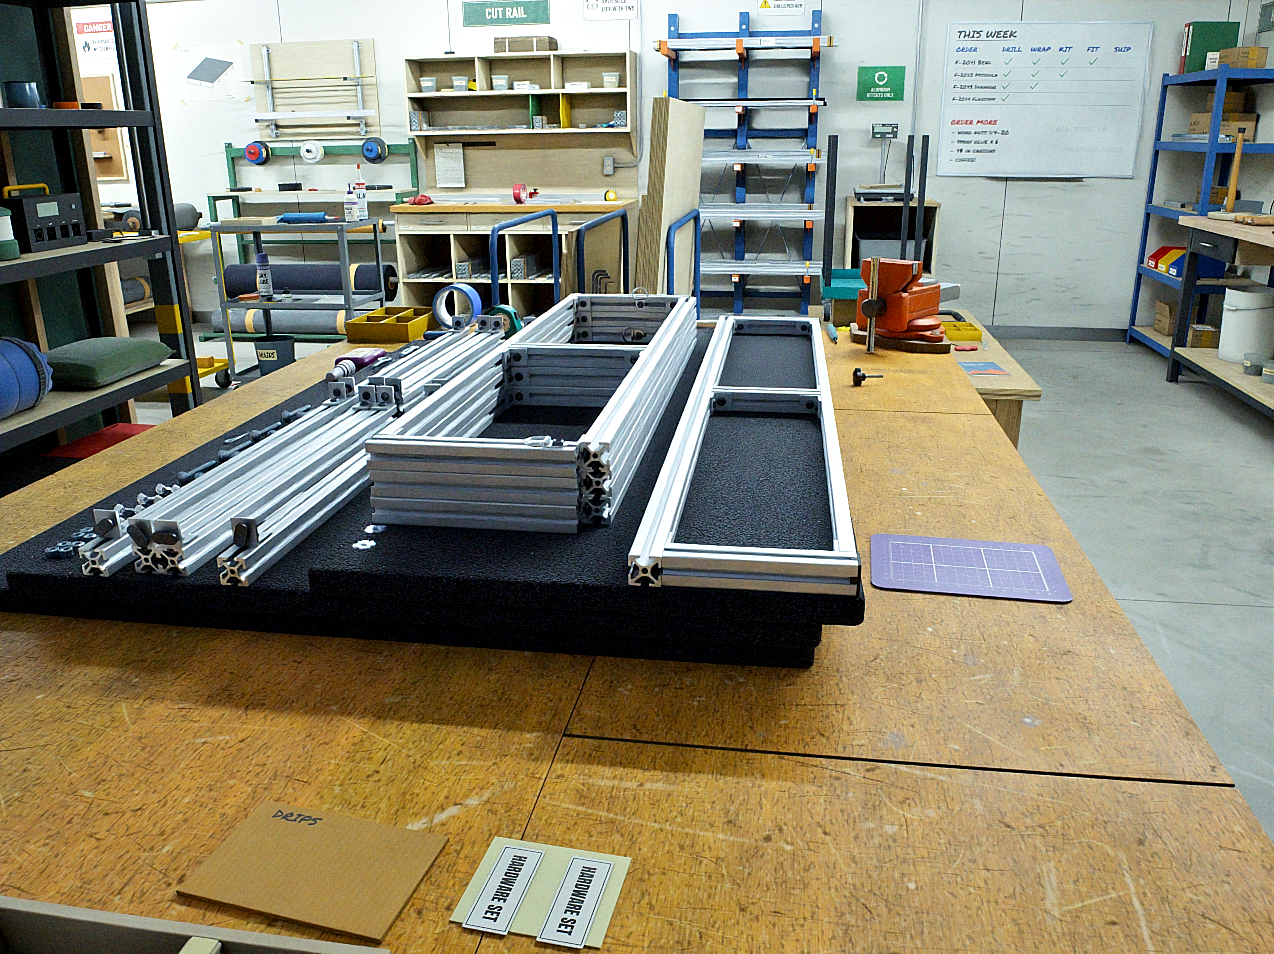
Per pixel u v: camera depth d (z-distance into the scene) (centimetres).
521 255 648.2
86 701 72.8
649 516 81.6
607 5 622.6
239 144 692.0
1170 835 57.5
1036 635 81.3
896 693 73.2
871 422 142.2
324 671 77.0
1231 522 339.7
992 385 325.6
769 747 66.9
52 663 78.2
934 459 125.8
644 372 108.9
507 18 635.0
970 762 64.9
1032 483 116.8
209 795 62.2
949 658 78.0
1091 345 628.8
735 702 72.4
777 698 72.8
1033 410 481.0
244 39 666.8
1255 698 232.6
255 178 698.3
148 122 321.8
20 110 266.4
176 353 378.0
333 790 62.8
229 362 499.5
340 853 56.6
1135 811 59.7
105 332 373.0
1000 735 67.8
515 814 60.5
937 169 622.0
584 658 78.7
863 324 189.3
